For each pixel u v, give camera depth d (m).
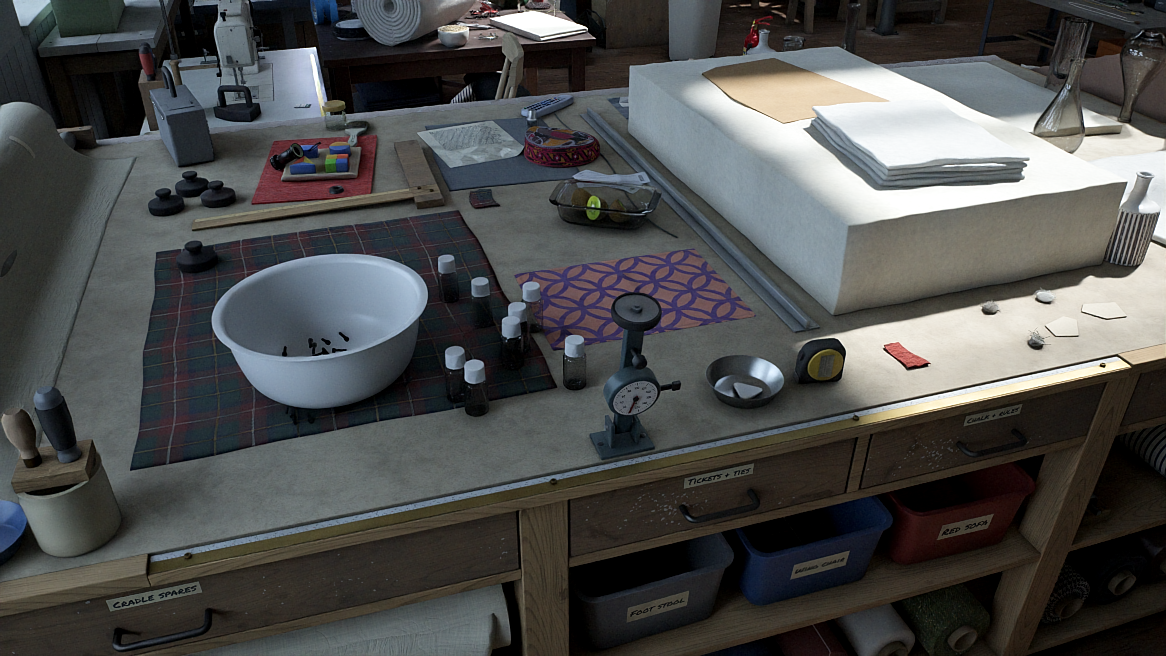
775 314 1.584
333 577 1.178
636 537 1.315
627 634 1.497
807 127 1.883
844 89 2.105
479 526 1.209
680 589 1.473
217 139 2.342
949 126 1.754
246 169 2.162
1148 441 1.861
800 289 1.661
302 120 2.456
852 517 1.666
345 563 1.171
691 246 1.810
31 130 2.012
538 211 1.953
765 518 1.381
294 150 2.126
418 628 1.316
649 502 1.285
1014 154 1.638
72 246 1.808
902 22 7.213
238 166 2.179
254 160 2.213
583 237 1.845
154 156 2.239
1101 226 1.694
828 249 1.559
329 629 1.295
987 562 1.669
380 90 3.987
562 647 1.390
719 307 1.603
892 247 1.543
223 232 1.865
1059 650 2.022
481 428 1.309
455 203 1.989
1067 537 1.680
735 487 1.324
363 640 1.296
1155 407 1.555
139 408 1.347
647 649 1.505
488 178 2.107
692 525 1.338
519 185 2.076
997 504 1.619
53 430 1.028
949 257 1.598
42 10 3.365
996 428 1.444
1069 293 1.651
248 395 1.374
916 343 1.504
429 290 1.653
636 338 1.147
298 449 1.267
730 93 2.074
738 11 7.500
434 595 1.250
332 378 1.265
